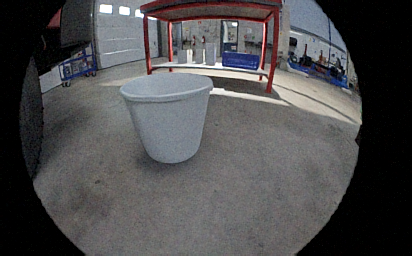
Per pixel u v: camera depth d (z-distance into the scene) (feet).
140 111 0.996
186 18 4.902
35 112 0.851
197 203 0.989
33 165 0.766
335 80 8.839
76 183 1.003
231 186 1.123
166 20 4.965
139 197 1.016
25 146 0.650
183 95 0.916
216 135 1.845
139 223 0.794
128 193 1.038
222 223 0.811
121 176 1.205
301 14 18.891
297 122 2.096
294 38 22.662
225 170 1.301
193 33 20.718
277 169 1.231
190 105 1.021
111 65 14.424
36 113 0.872
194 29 20.256
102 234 0.618
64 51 1.661
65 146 1.508
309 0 14.142
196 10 3.850
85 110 2.714
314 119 2.183
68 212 0.662
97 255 0.410
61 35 0.903
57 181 0.926
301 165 1.208
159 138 1.148
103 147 1.586
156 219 0.845
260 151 1.515
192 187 1.137
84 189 0.969
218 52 21.067
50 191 0.756
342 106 3.120
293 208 0.779
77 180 1.042
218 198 1.022
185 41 22.004
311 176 1.026
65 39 1.000
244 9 3.192
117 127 2.039
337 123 1.973
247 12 3.446
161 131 1.090
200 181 1.195
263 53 4.550
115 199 0.958
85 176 1.119
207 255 0.579
